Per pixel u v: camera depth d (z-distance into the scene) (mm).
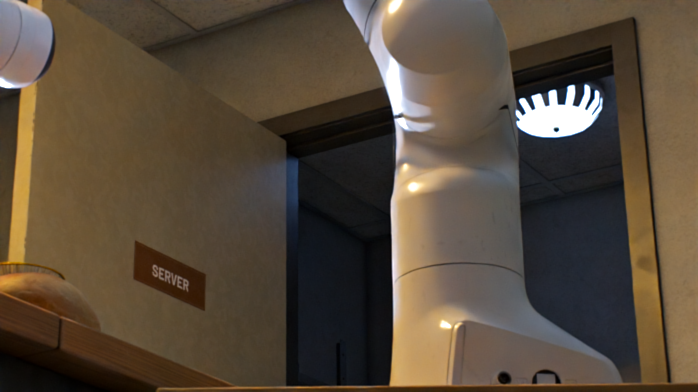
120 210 3485
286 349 4021
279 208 4058
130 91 3613
